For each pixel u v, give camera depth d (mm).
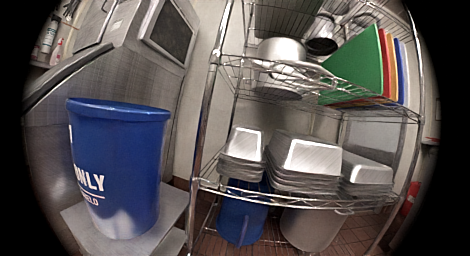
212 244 545
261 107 877
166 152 823
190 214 325
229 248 534
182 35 683
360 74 337
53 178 152
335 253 428
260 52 603
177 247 405
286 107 849
